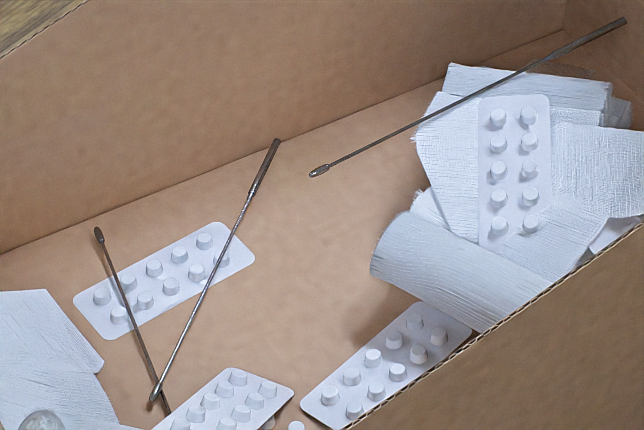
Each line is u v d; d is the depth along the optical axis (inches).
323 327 31.45
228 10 31.94
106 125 32.09
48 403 28.10
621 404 28.03
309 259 32.72
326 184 34.26
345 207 33.78
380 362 30.63
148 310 31.71
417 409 24.00
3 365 27.79
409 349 30.91
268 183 34.27
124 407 30.04
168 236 33.15
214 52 32.44
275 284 32.24
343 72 34.87
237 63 32.99
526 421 26.39
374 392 29.85
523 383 25.37
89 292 32.04
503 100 32.61
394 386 30.20
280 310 31.75
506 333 23.90
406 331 31.30
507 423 26.04
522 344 24.43
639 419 28.90
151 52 31.53
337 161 32.35
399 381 30.26
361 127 35.53
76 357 29.94
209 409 28.82
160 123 32.87
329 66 34.52
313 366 30.76
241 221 33.47
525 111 32.16
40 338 29.43
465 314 29.59
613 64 36.72
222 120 33.79
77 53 30.50
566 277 23.93
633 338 26.50
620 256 24.28
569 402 26.80
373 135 35.35
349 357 30.92
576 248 30.63
